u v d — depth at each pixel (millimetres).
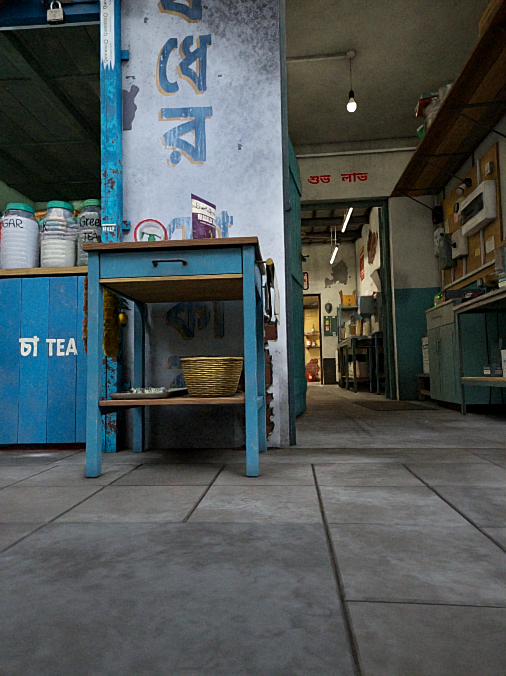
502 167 3170
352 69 3580
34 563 754
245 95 1923
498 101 2971
